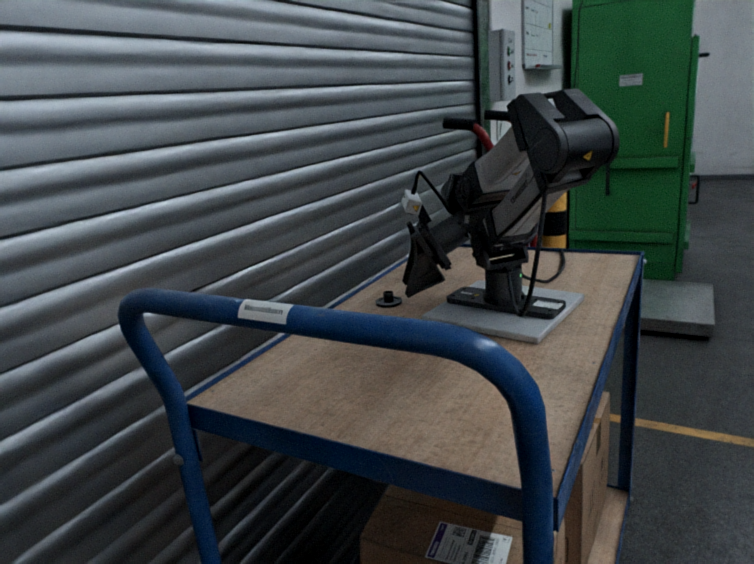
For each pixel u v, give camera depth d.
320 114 1.170
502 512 0.547
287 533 1.173
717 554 1.460
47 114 0.681
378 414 0.694
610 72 3.218
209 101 0.904
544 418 0.442
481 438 0.626
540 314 0.900
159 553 0.886
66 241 0.713
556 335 0.865
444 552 0.922
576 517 1.101
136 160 0.794
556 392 0.705
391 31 1.408
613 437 1.978
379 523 1.002
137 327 0.654
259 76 1.001
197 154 0.890
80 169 0.722
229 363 0.990
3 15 0.631
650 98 3.161
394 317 0.460
